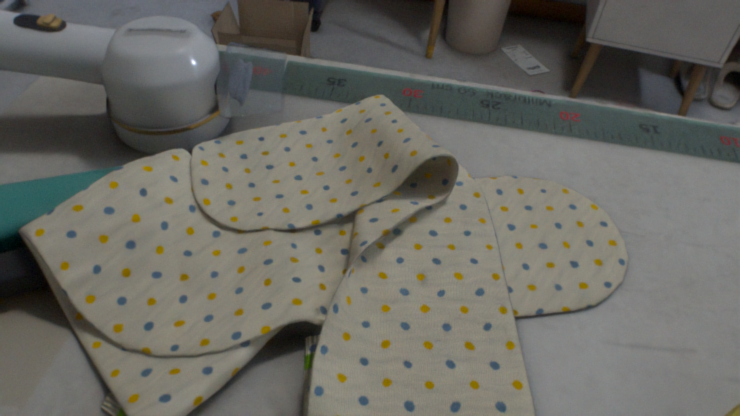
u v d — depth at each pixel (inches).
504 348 9.09
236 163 11.88
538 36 75.79
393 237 10.63
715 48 56.24
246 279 9.57
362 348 8.94
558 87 67.36
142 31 11.43
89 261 9.22
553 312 9.78
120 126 11.82
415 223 10.91
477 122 13.58
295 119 13.30
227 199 10.96
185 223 10.33
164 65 10.99
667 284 10.42
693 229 11.45
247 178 11.59
